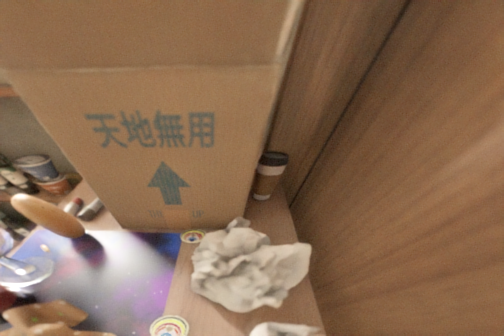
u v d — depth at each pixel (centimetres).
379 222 21.4
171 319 25.6
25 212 27.4
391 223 19.9
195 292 26.4
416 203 17.5
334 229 29.6
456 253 14.3
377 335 20.5
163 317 25.8
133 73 15.8
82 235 36.8
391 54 21.5
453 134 15.0
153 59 14.9
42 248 33.6
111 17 12.7
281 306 27.0
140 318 26.1
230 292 21.6
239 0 11.8
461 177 14.3
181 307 27.1
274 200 43.2
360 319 23.0
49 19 12.8
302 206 42.0
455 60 15.3
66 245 35.2
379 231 21.3
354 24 28.6
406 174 18.6
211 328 25.2
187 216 33.6
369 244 22.5
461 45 15.0
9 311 18.7
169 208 31.7
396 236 19.2
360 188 24.7
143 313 26.5
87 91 17.0
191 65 15.3
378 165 22.1
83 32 13.4
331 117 32.9
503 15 12.7
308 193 39.5
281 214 40.0
